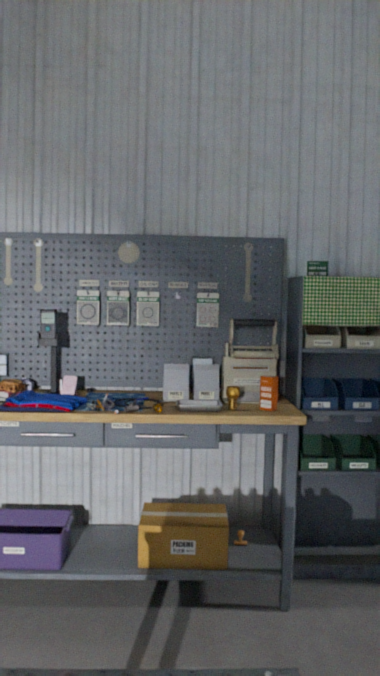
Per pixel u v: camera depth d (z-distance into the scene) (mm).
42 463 3145
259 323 2790
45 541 2583
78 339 3050
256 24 3020
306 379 3110
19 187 3026
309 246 3112
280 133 3061
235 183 3078
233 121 3054
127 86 3011
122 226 3064
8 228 3046
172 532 2637
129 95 3021
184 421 2507
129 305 3048
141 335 3062
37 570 2600
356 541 3219
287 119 3064
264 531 3099
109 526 3124
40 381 3058
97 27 2987
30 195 3039
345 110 3053
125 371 3073
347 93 3047
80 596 2733
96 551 2813
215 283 3055
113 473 3166
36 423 2517
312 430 3161
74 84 2999
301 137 3074
